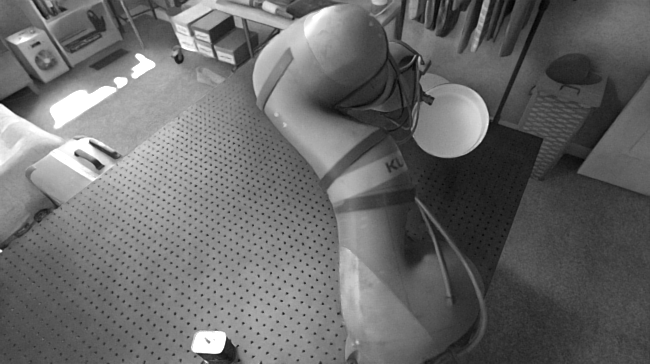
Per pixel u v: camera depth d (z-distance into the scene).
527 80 2.250
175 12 3.433
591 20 1.870
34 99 3.030
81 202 1.224
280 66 0.537
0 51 2.711
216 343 0.818
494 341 1.698
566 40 1.990
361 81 0.566
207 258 1.072
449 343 0.543
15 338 0.947
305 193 1.212
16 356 0.918
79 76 3.220
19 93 3.093
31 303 1.006
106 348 0.922
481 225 1.107
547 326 1.731
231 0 2.342
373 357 0.539
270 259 1.062
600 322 1.733
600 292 1.824
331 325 0.937
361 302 0.529
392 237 0.529
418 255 0.565
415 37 2.454
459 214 1.136
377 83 0.643
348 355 0.861
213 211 1.179
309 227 1.127
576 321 1.740
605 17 1.830
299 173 1.268
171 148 1.372
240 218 1.161
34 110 2.937
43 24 3.011
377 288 0.520
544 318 1.755
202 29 2.874
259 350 0.905
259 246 1.091
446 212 1.149
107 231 1.146
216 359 0.853
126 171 1.306
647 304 1.778
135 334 0.941
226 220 1.155
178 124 1.458
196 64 3.268
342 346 0.903
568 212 2.129
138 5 3.867
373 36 0.520
